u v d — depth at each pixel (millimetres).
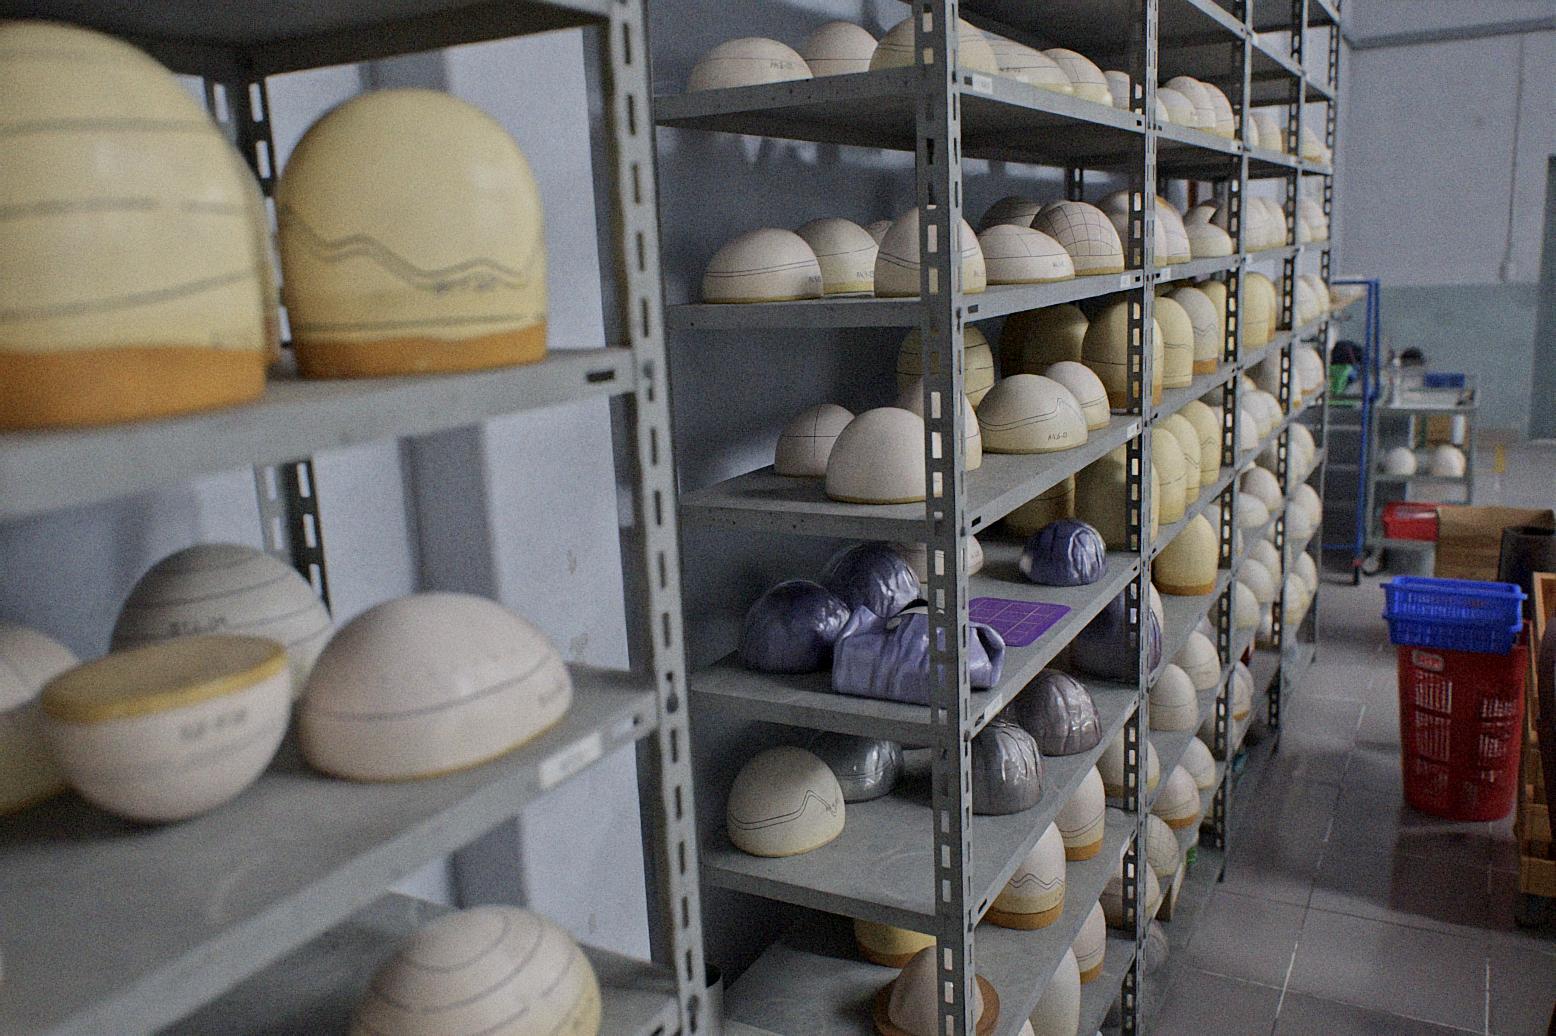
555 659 984
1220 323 3494
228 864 764
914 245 1666
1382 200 10248
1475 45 9735
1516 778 3869
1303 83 4028
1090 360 2556
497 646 927
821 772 1959
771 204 2255
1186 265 2689
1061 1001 2289
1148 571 2541
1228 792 3557
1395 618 3731
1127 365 2449
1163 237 2463
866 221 2597
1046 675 2281
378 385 790
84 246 624
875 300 1630
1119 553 2510
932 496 1599
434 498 1528
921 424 1759
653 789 1102
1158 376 2543
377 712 870
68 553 1169
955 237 1667
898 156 2715
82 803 864
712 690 1840
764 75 1680
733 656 1990
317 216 820
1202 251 3064
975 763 2025
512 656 933
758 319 1671
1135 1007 2673
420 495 1538
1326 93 4567
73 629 1178
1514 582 4071
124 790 774
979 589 2301
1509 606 3424
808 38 1893
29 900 732
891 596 2091
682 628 1830
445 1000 930
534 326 898
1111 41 3258
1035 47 3099
